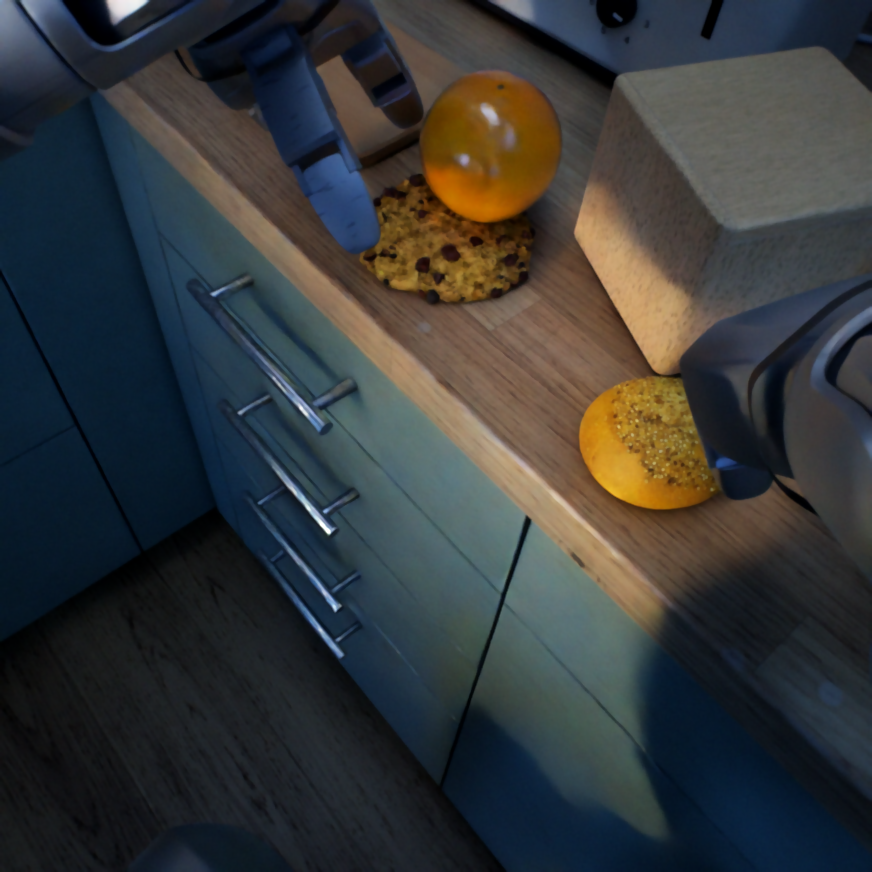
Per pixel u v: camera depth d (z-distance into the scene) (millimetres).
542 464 415
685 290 401
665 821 555
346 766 1192
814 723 349
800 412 167
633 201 429
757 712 365
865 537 136
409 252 477
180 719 1216
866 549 138
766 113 410
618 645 474
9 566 1064
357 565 824
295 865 1117
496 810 909
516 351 456
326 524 677
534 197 459
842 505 140
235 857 528
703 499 394
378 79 441
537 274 491
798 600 381
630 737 530
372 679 1057
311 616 945
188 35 264
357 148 529
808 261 399
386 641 895
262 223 511
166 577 1340
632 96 412
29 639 1270
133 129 660
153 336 958
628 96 413
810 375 167
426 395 458
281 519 982
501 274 474
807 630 373
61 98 263
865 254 409
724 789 465
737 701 373
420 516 614
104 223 809
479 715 767
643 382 407
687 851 553
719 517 403
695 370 229
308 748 1203
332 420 654
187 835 513
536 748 687
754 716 369
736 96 417
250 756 1192
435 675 813
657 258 419
